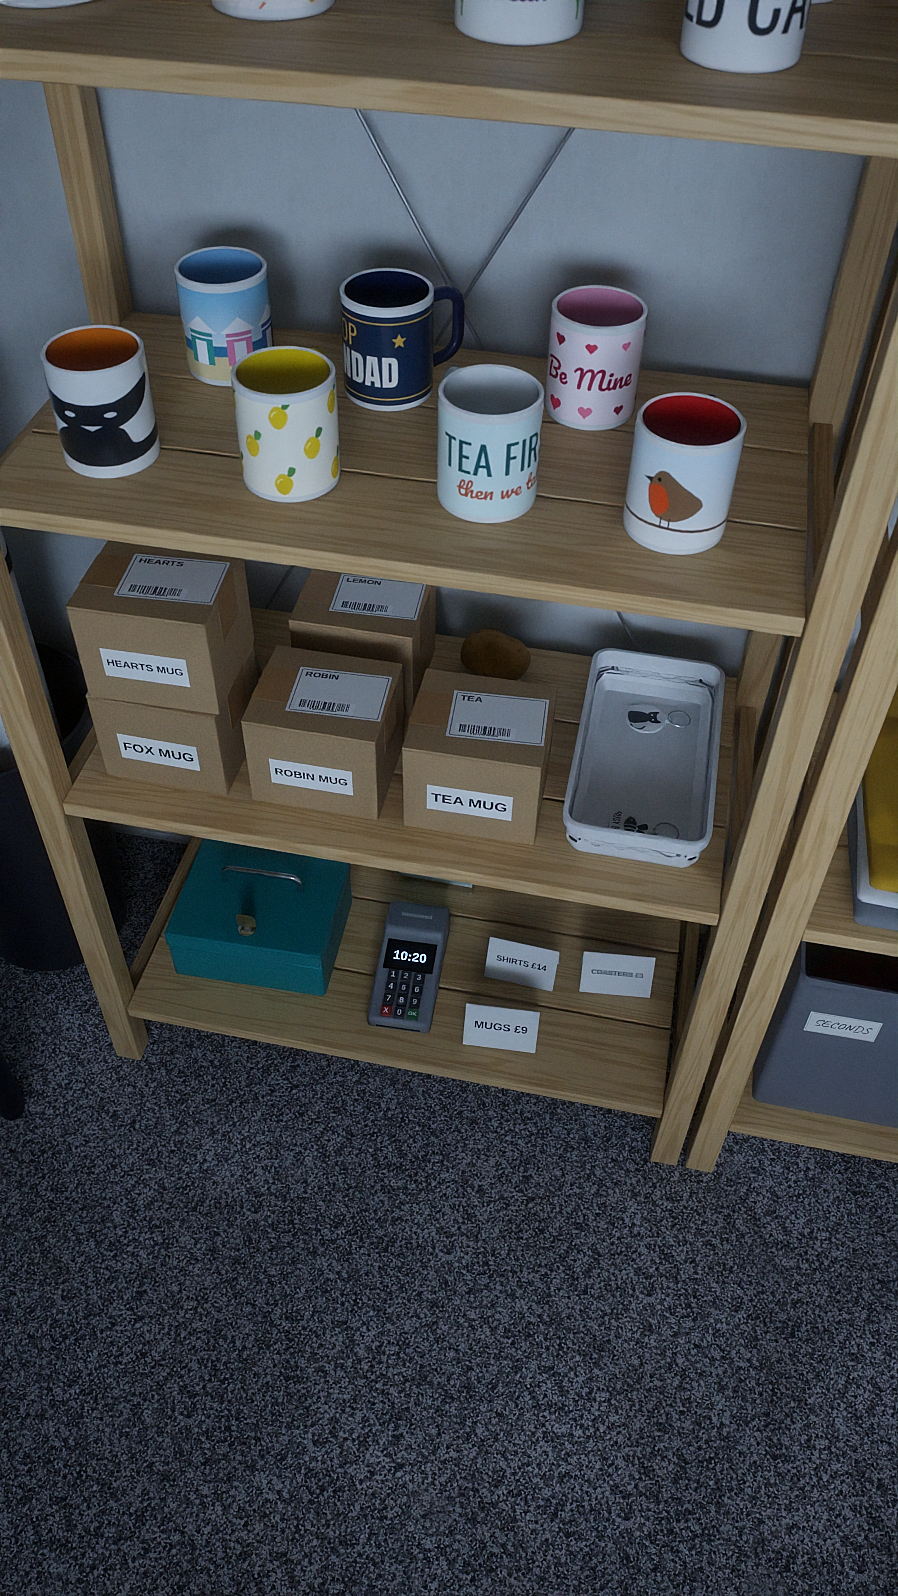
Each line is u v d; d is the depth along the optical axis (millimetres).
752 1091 1477
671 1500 1286
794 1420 1342
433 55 737
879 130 674
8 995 1700
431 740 1178
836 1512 1280
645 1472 1304
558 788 1293
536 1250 1468
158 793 1279
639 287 1148
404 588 1337
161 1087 1608
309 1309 1416
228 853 1608
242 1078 1619
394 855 1227
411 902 1670
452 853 1230
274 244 1191
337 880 1580
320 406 957
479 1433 1329
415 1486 1292
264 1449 1314
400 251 1170
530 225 1128
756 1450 1320
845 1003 1297
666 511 938
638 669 1378
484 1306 1422
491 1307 1421
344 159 1119
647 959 1546
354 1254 1461
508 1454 1315
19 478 1029
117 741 1253
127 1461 1303
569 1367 1377
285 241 1186
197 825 1250
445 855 1228
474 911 1661
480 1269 1451
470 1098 1604
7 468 1039
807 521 1076
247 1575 1234
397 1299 1426
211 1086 1610
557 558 963
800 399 1137
